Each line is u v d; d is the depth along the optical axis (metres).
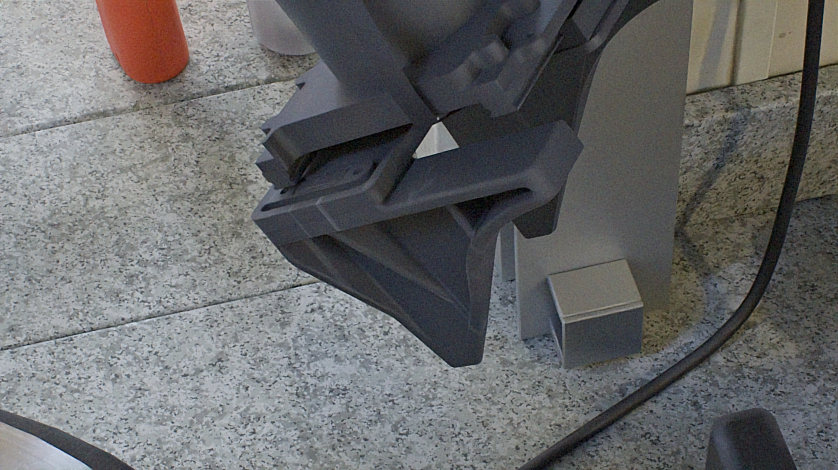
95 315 0.738
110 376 0.718
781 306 0.718
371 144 0.465
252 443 0.693
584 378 0.702
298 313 0.732
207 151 0.794
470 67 0.418
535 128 0.422
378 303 0.498
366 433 0.692
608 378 0.701
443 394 0.702
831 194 0.752
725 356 0.705
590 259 0.681
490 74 0.416
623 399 0.689
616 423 0.688
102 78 0.828
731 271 0.731
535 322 0.707
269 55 0.830
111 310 0.740
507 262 0.724
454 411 0.696
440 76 0.419
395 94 0.426
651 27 0.586
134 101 0.817
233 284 0.744
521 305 0.695
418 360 0.713
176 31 0.812
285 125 0.459
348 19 0.421
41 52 0.842
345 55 0.442
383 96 0.433
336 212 0.450
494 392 0.701
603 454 0.679
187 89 0.820
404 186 0.443
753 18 0.677
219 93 0.819
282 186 0.469
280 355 0.719
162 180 0.784
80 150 0.799
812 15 0.633
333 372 0.712
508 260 0.723
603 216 0.662
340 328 0.726
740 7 0.674
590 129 0.620
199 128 0.803
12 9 0.862
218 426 0.699
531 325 0.708
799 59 0.706
